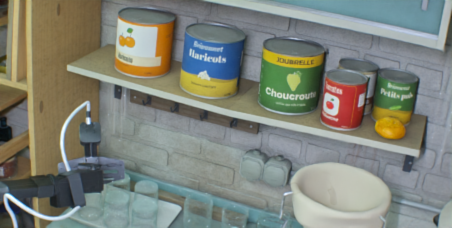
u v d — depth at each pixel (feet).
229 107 5.103
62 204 3.963
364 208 4.519
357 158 5.746
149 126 6.480
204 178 6.468
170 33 5.424
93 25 6.084
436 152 5.448
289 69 4.896
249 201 6.350
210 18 5.813
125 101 6.496
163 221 6.174
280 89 4.980
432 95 5.285
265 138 6.043
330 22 4.291
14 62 5.308
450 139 5.348
